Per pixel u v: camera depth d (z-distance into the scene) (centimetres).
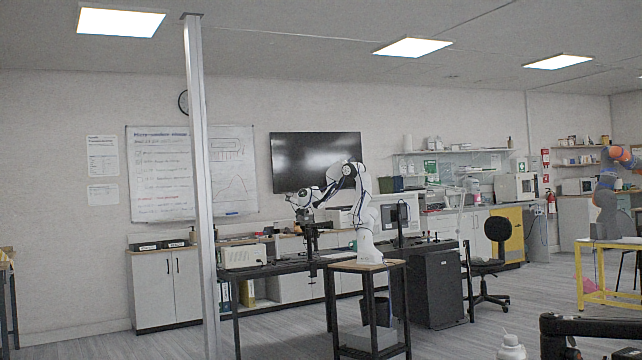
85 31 387.1
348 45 493.0
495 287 599.0
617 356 118.5
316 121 633.9
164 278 499.2
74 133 504.4
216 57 502.9
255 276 362.6
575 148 869.8
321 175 624.0
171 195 545.9
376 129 675.6
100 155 515.0
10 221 474.8
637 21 467.1
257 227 586.4
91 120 512.4
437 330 441.0
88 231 506.8
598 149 900.8
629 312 449.7
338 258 396.7
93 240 508.7
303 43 475.9
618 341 376.0
